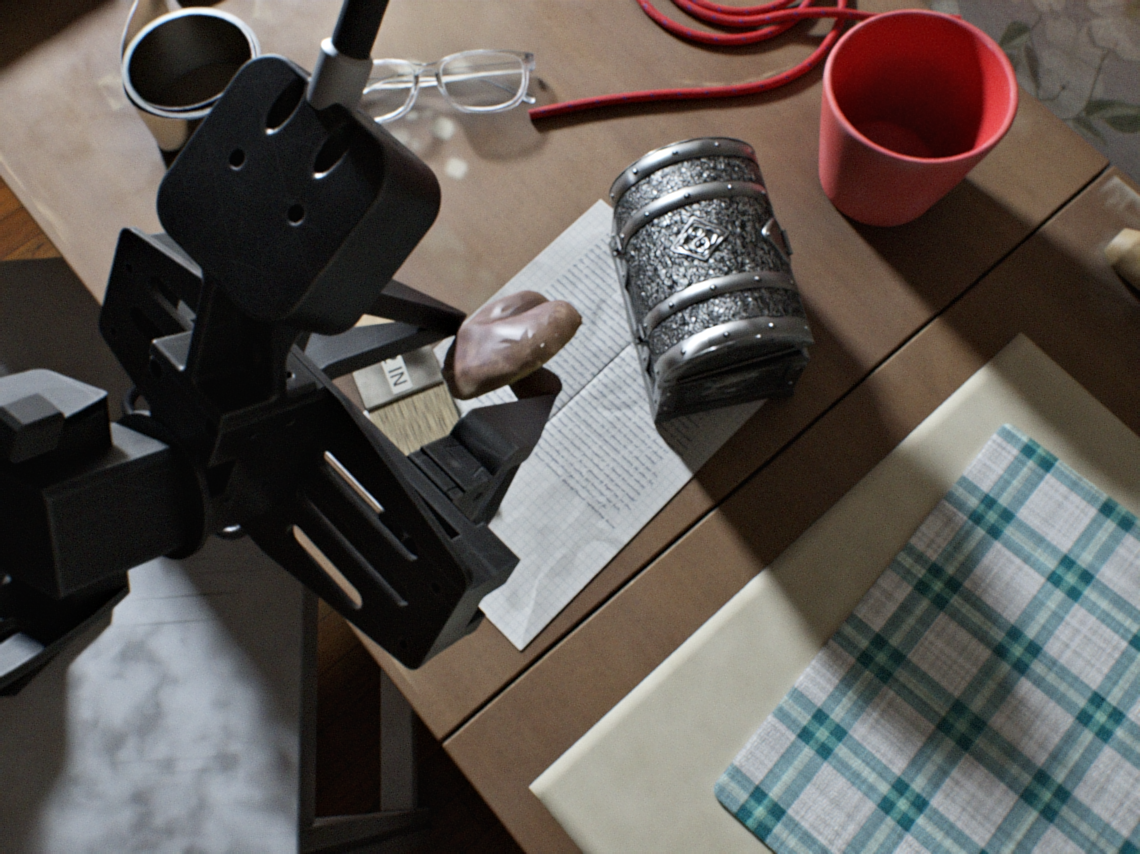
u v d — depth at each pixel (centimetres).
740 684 58.6
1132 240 64.5
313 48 72.7
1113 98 70.5
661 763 57.2
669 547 62.5
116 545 25.4
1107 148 73.6
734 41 72.0
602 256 67.2
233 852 70.2
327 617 139.6
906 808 56.2
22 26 73.5
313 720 77.1
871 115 68.9
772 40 72.6
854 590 60.2
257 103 22.6
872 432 63.3
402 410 62.4
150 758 72.2
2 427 22.2
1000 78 60.9
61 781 71.8
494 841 130.4
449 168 69.5
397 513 27.4
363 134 21.7
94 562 25.0
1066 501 61.6
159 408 26.2
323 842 77.0
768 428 63.5
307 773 74.5
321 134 22.1
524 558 60.9
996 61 60.9
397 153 22.2
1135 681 58.2
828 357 64.9
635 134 70.3
